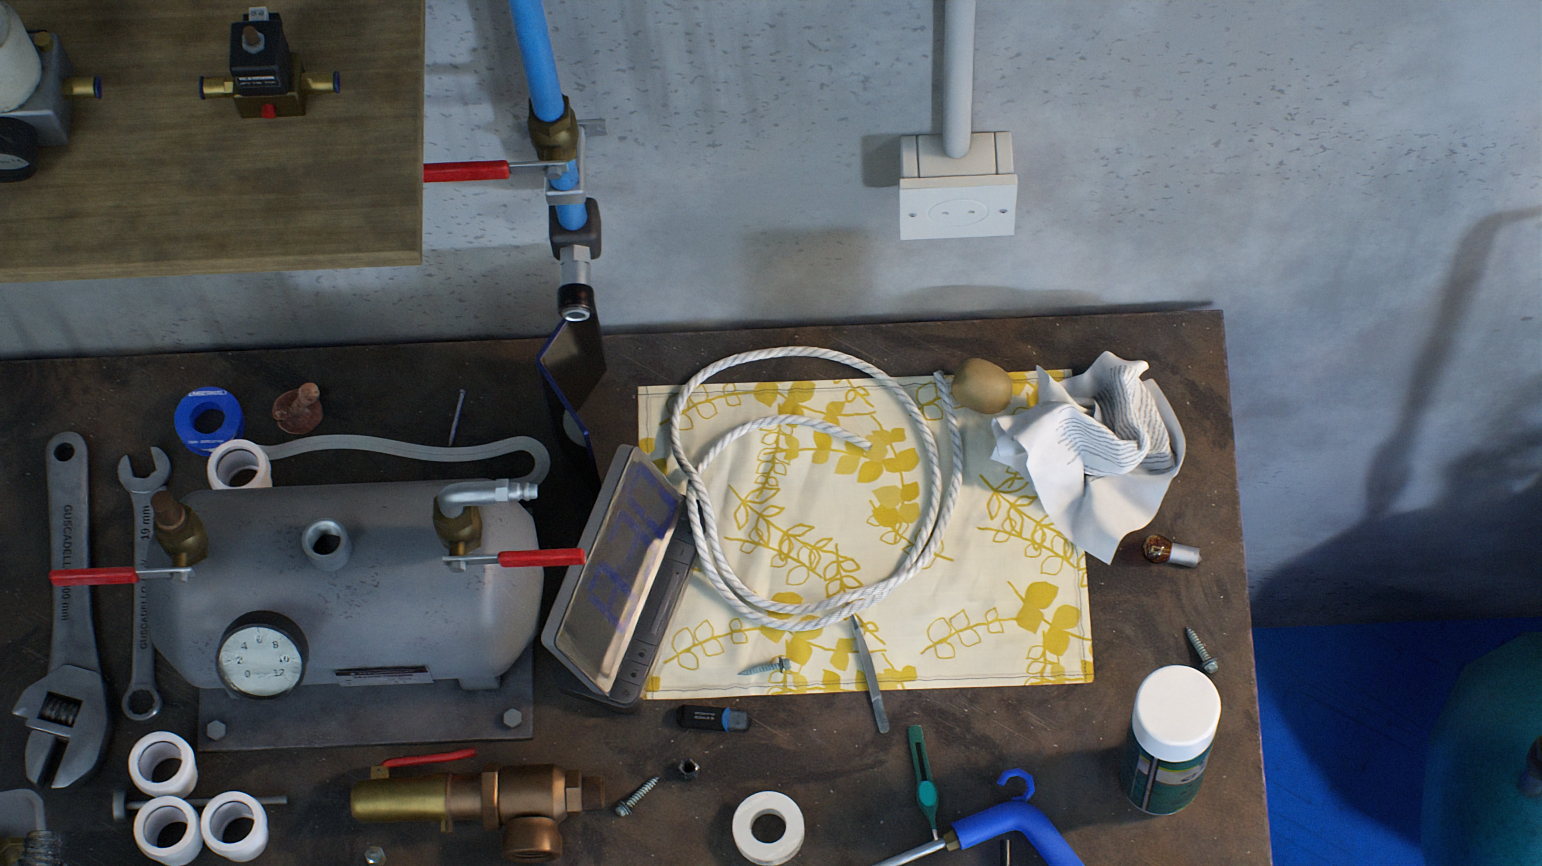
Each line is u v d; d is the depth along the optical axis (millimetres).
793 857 2497
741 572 2584
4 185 2005
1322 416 2904
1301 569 3278
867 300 2644
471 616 2403
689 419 2634
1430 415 2910
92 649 2564
